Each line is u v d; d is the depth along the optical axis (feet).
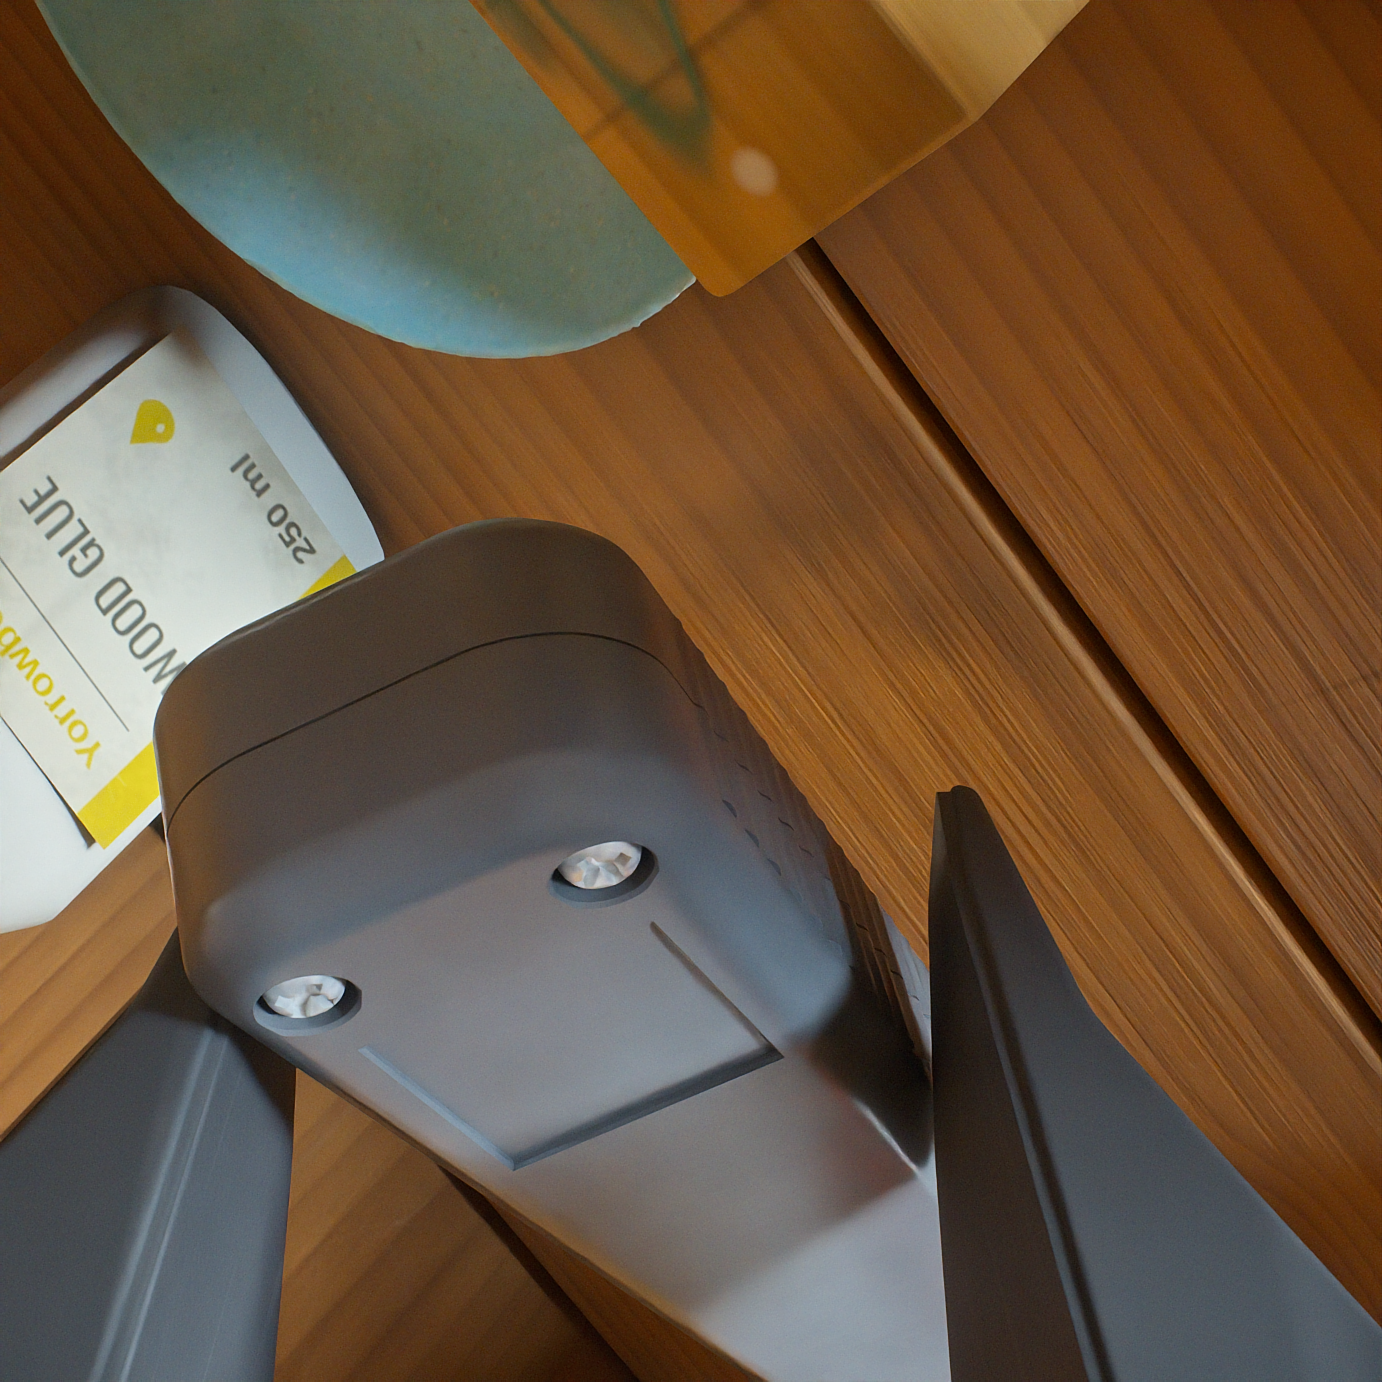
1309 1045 1.340
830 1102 0.646
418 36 1.227
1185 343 1.133
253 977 0.551
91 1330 0.505
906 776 1.373
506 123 1.232
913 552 1.280
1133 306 1.135
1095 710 1.281
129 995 1.724
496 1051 0.598
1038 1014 0.590
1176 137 1.078
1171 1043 1.390
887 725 1.358
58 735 1.288
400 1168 1.815
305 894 0.542
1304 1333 0.507
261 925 0.545
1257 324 1.110
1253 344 1.116
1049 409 1.190
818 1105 0.646
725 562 1.348
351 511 1.438
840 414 1.253
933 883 0.677
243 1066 0.603
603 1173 0.649
